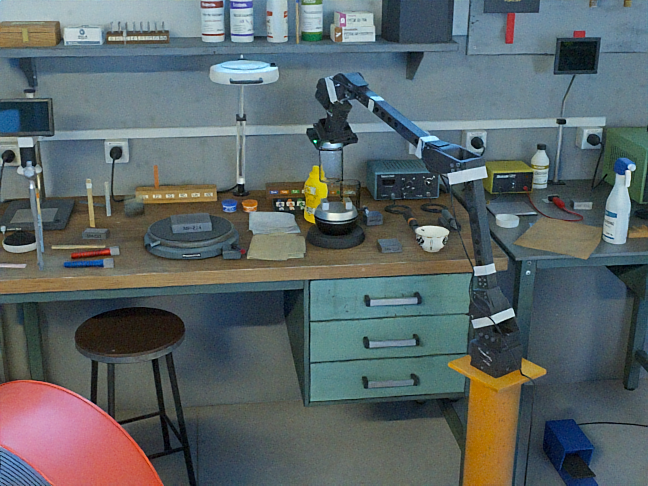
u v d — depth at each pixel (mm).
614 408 3384
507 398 2252
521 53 3046
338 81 2456
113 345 2627
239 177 3024
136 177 3037
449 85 3069
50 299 2405
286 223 2735
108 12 2838
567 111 3159
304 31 2810
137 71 2914
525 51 3046
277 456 3076
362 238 2608
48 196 3020
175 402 2761
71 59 2873
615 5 3031
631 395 3476
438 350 2619
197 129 2989
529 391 3500
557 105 3146
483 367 2251
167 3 2852
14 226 2671
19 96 2892
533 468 3019
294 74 2985
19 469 1974
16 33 2660
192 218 2572
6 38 2662
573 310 3448
